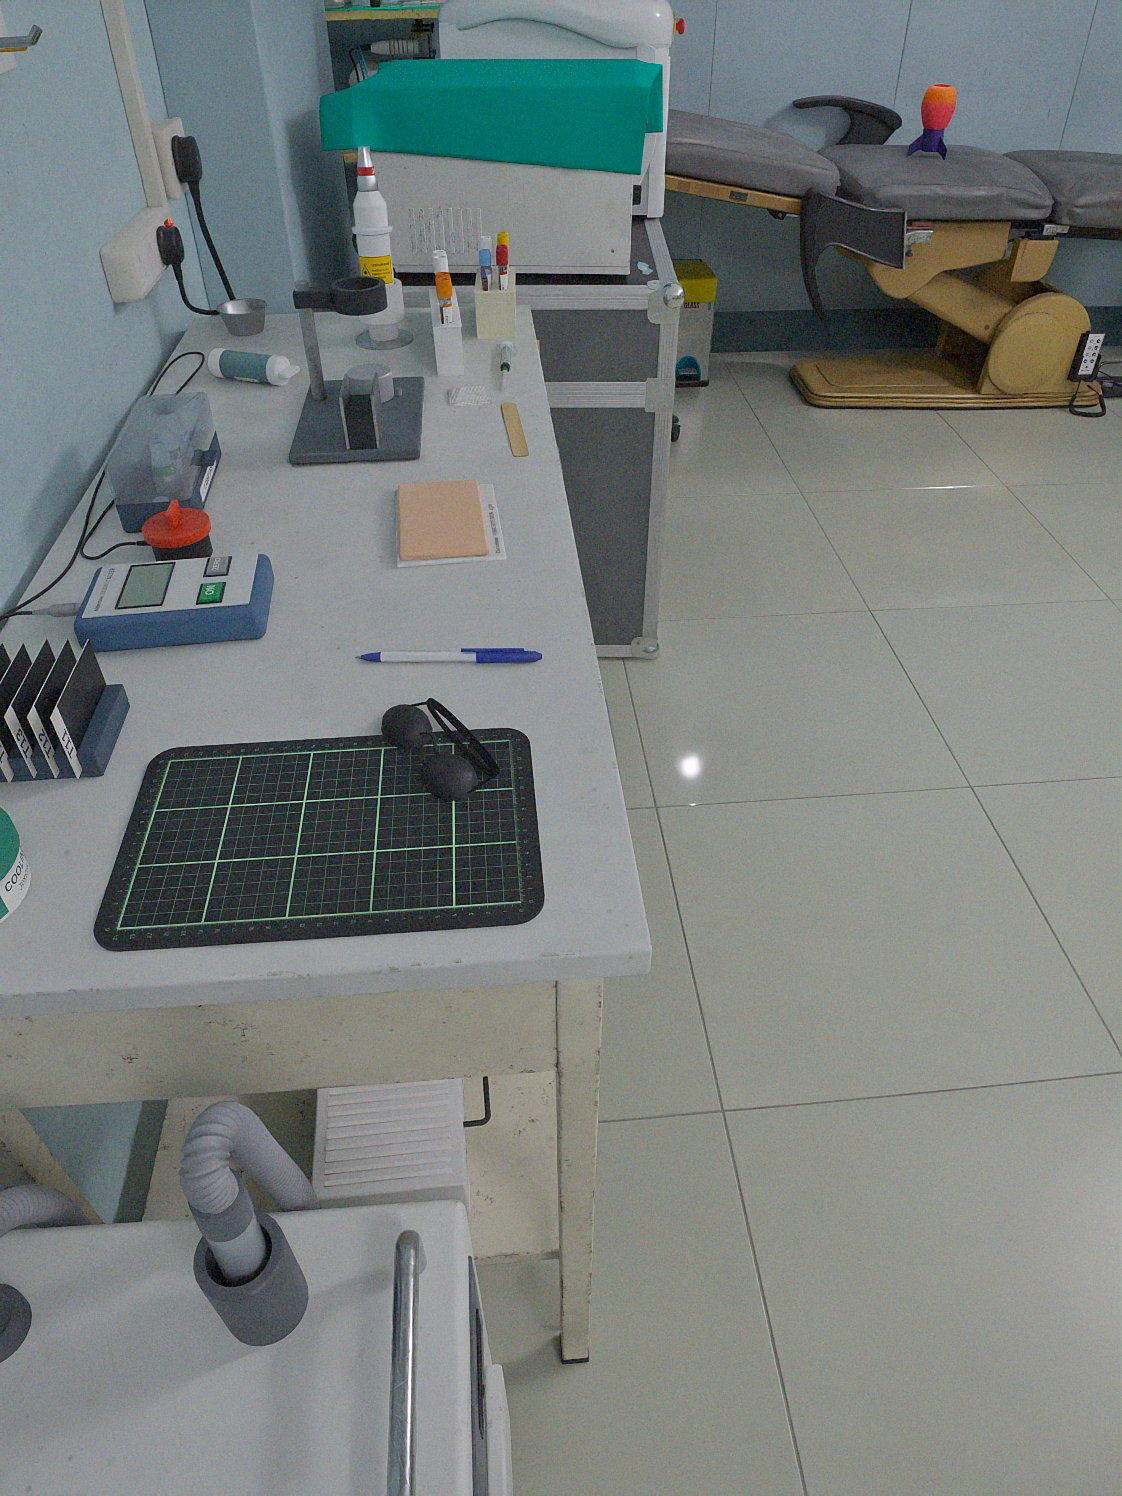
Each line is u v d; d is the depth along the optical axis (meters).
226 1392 0.519
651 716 1.992
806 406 3.193
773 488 2.749
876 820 1.768
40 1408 0.511
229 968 0.560
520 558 0.902
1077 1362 1.103
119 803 0.662
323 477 1.030
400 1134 0.982
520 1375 1.102
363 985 0.569
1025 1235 1.214
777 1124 1.332
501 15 1.739
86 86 1.104
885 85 3.043
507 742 0.704
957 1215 1.235
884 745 1.922
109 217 1.165
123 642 0.785
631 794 1.821
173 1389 0.519
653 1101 1.359
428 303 1.641
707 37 2.922
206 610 0.783
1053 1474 1.021
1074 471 2.840
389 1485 0.451
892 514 2.635
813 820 1.769
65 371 1.022
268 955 0.567
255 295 1.585
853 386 3.179
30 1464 0.491
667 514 2.634
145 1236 0.581
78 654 0.792
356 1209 0.596
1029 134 3.166
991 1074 1.385
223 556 0.843
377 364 1.156
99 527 0.953
